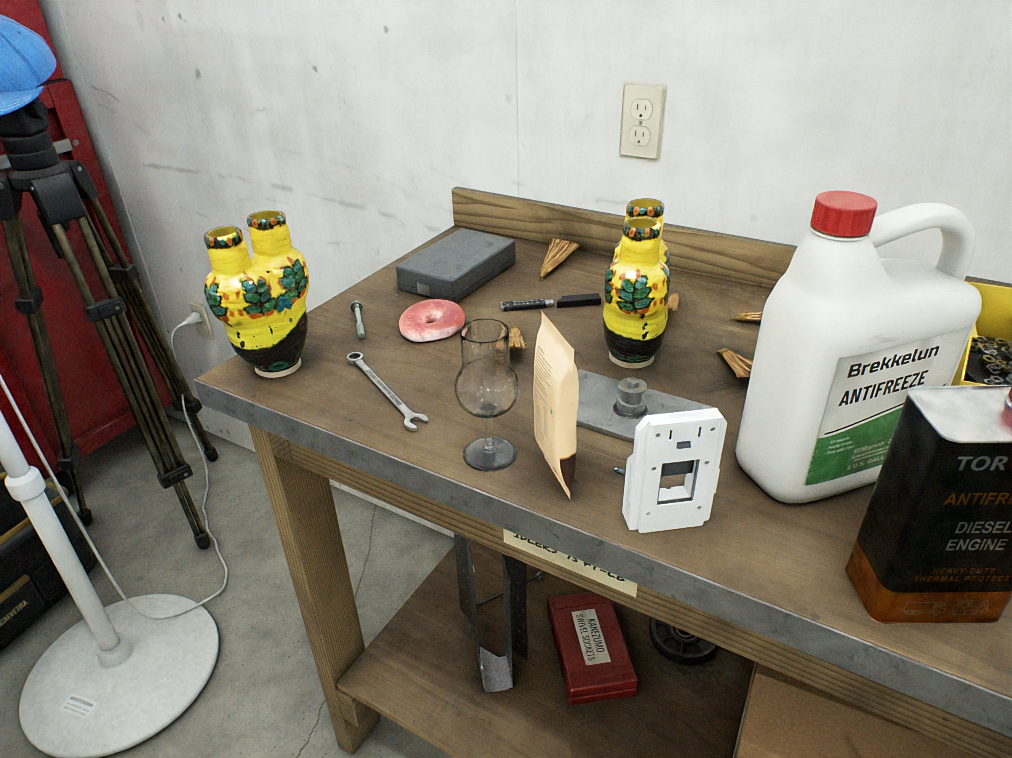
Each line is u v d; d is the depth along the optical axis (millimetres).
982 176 899
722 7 954
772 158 1015
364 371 910
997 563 541
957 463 487
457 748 1173
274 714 1485
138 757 1415
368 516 1966
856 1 876
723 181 1067
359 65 1299
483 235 1183
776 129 994
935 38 854
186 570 1818
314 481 1075
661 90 1041
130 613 1664
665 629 1339
